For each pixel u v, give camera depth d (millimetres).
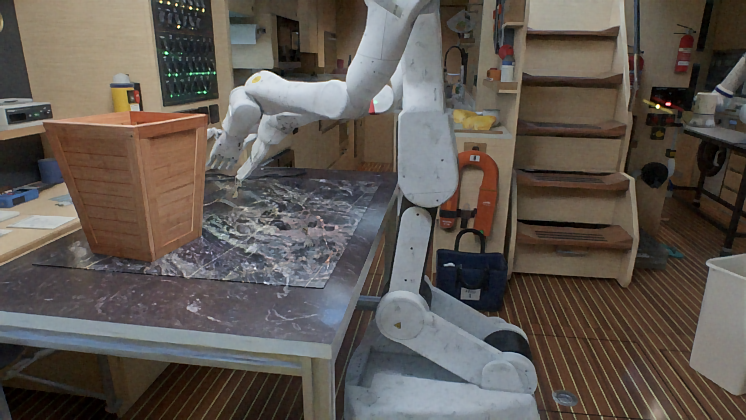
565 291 2728
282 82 1204
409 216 1267
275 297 920
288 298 917
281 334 796
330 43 5388
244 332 800
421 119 1148
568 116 3080
